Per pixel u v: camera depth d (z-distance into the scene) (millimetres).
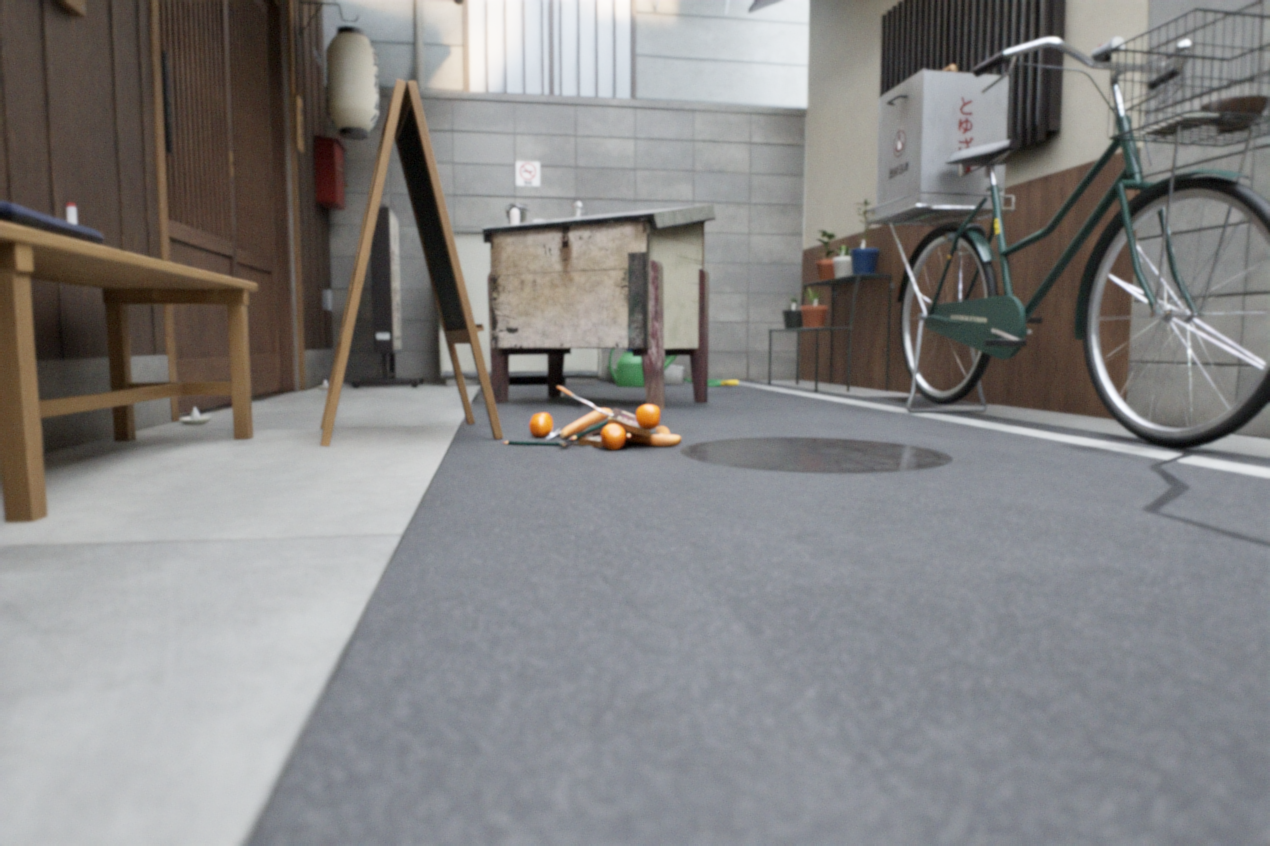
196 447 1977
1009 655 659
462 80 5582
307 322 4481
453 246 2055
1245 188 1767
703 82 5844
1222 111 1845
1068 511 1232
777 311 5605
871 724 540
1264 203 1721
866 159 4598
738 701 577
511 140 5200
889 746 510
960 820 429
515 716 553
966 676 618
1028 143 3056
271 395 3952
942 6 3652
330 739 519
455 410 3080
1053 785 462
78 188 2037
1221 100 1834
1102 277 2213
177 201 2806
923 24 3825
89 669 625
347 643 695
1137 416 2103
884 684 604
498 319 3442
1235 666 631
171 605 781
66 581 857
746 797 454
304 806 442
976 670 629
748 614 763
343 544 1025
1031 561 948
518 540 1051
